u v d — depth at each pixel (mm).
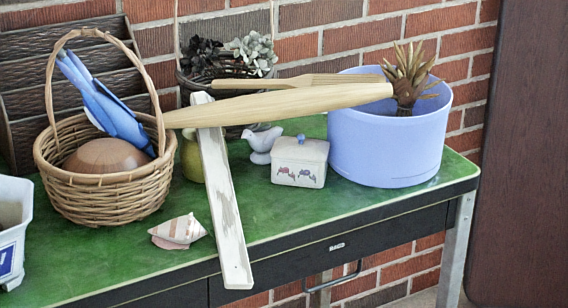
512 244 2137
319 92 1283
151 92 1174
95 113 1301
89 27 1427
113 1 1456
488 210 2102
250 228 1245
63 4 1413
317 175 1333
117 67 1446
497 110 1994
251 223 1257
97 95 1308
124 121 1307
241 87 1391
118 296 1127
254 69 1554
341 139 1349
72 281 1127
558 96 1973
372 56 1810
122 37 1465
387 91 1294
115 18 1443
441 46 1900
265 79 1400
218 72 1574
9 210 1159
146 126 1443
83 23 1418
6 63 1343
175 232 1188
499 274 2174
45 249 1190
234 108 1276
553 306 2205
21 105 1350
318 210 1292
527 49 1931
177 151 1450
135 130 1309
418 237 1419
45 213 1272
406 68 1429
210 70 1510
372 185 1351
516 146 2029
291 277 1306
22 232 1071
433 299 2252
